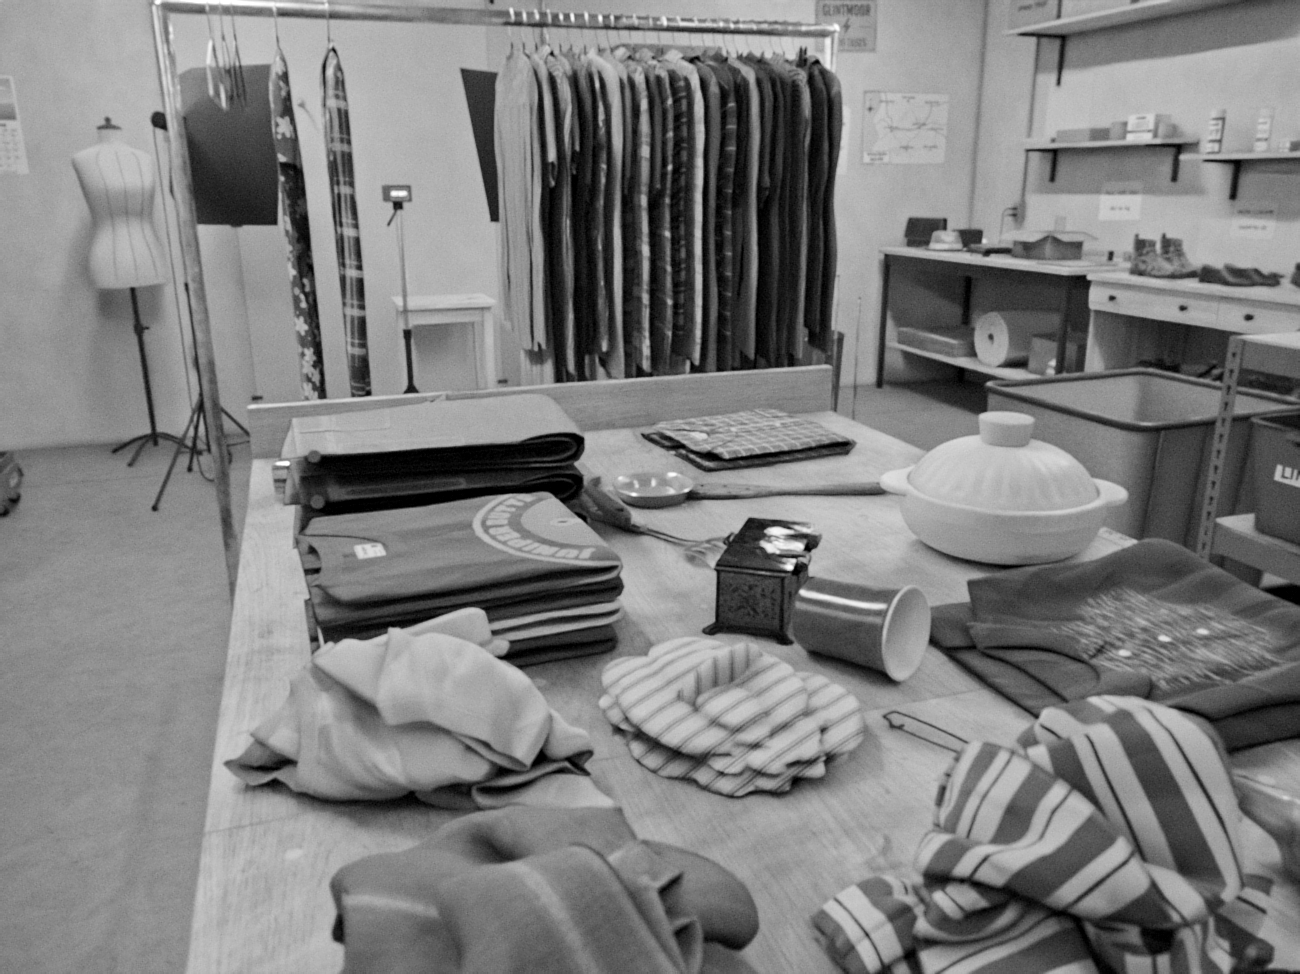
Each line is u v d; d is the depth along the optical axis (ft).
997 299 21.521
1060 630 3.385
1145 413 10.800
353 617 2.976
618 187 7.010
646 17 7.468
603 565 3.239
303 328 6.834
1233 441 8.821
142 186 15.723
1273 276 14.916
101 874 6.755
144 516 13.981
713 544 4.204
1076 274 16.233
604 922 1.632
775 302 7.561
